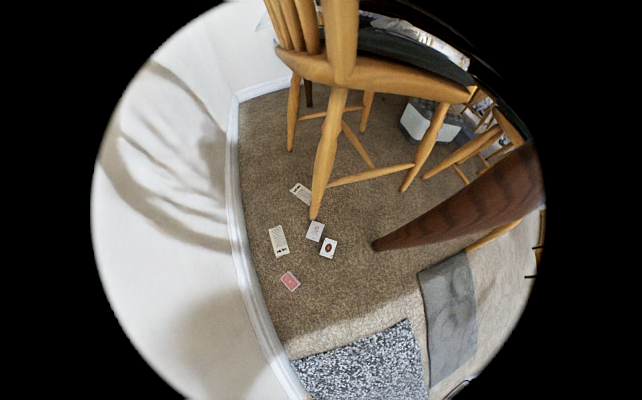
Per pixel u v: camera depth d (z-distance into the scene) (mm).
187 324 129
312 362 315
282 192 554
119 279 53
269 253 467
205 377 87
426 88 105
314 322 380
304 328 373
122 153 78
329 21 51
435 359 264
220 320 205
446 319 332
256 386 156
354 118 730
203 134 358
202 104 356
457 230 127
